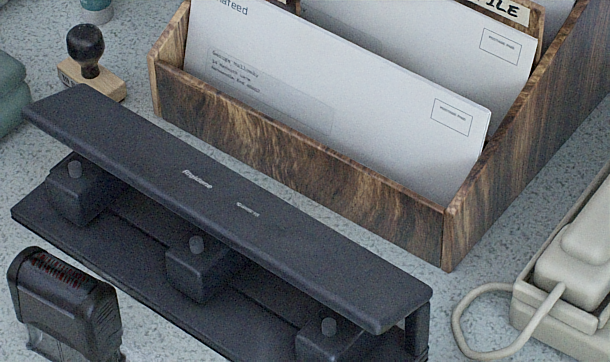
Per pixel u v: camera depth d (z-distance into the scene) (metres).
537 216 1.139
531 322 1.021
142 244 1.116
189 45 1.187
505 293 1.095
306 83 1.135
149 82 1.236
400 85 1.086
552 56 1.081
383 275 1.008
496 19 1.079
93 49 1.183
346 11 1.149
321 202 1.147
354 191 1.112
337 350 1.006
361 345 1.026
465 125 1.068
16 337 1.080
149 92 1.229
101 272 1.105
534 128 1.113
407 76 1.080
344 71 1.110
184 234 1.115
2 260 1.124
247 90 1.171
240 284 1.085
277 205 1.051
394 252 1.121
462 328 1.076
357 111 1.118
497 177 1.096
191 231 1.072
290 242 1.019
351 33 1.155
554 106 1.127
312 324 1.020
